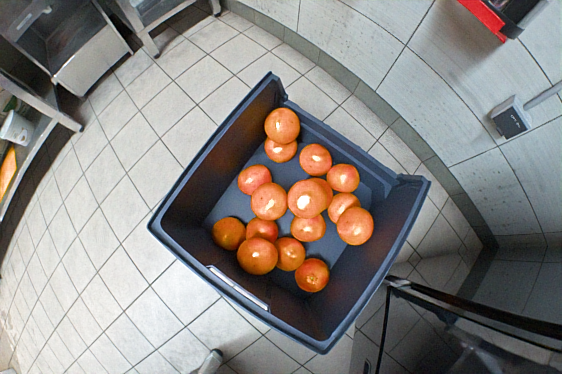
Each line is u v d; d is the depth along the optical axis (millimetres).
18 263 642
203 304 656
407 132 719
